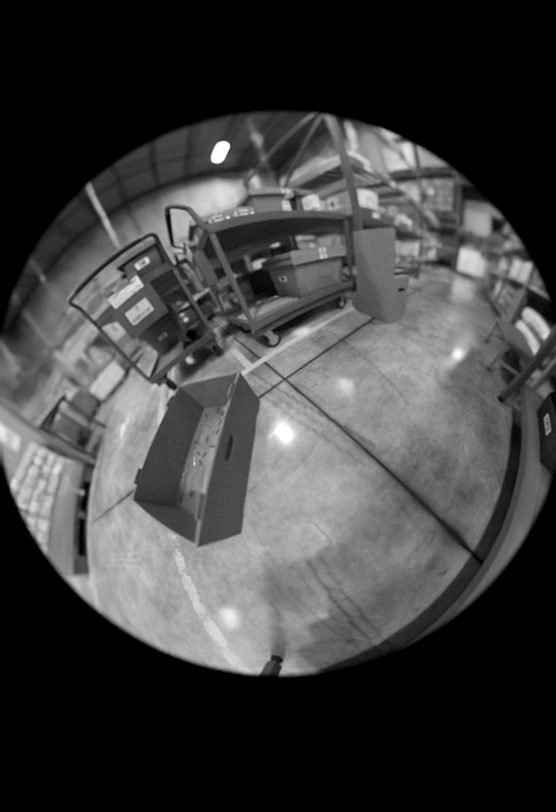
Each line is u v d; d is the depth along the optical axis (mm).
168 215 253
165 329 1036
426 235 956
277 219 446
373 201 454
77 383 2127
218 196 3738
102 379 2009
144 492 357
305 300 857
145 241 3269
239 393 531
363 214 522
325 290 888
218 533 270
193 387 659
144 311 555
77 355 2761
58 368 2155
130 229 2586
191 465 587
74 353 2616
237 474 426
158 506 362
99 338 4771
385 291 708
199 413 771
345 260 964
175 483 512
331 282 945
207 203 3828
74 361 2730
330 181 482
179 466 563
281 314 829
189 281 1946
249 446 543
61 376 2377
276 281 963
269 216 417
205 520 251
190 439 672
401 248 1033
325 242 1048
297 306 854
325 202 664
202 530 231
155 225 3307
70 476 458
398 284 626
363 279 803
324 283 919
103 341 5105
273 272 895
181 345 1061
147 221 2860
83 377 2322
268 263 825
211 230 361
